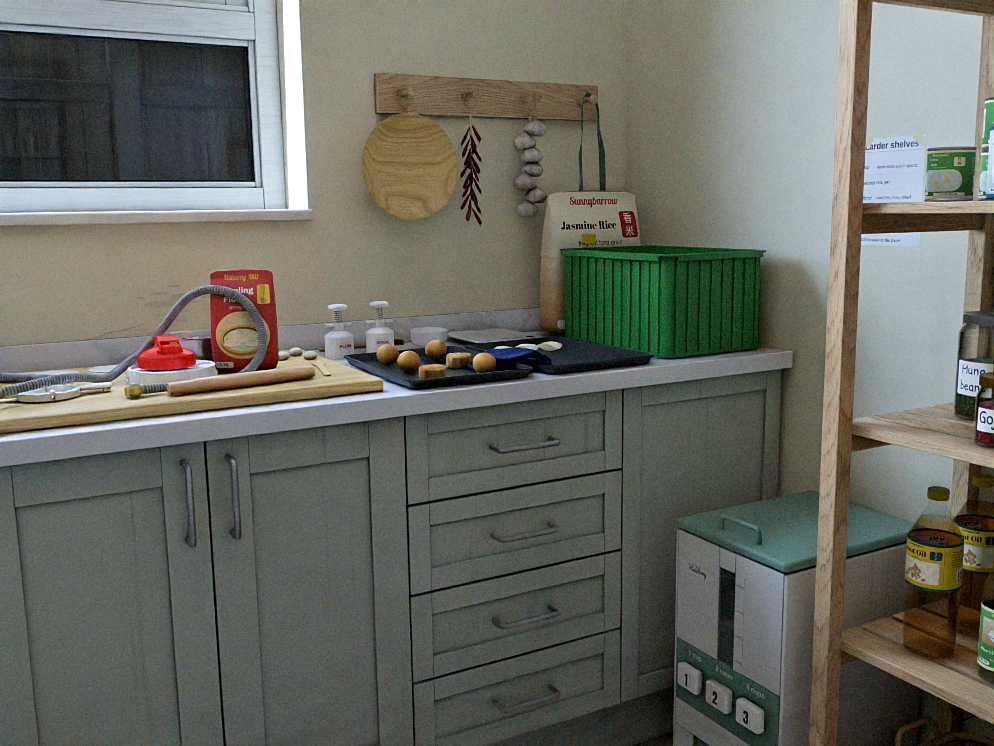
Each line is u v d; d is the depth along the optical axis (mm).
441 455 1779
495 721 1919
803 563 1702
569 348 2201
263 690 1672
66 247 1977
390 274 2332
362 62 2226
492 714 1915
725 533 1841
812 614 1732
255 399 1609
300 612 1685
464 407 1746
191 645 1592
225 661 1624
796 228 2116
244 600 1625
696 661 1927
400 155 2252
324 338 2101
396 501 1739
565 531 1941
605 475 1962
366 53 2227
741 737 1830
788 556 1717
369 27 2222
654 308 2040
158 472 1527
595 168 2576
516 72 2422
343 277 2275
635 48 2545
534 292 2536
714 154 2320
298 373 1710
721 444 2114
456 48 2334
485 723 1910
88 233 1993
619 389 1949
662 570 2081
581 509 1953
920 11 1802
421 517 1768
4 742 1471
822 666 1653
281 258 2197
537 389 1817
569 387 1852
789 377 2175
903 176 1866
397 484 1735
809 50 2039
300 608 1684
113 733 1556
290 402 1634
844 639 1661
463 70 2351
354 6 2198
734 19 2221
